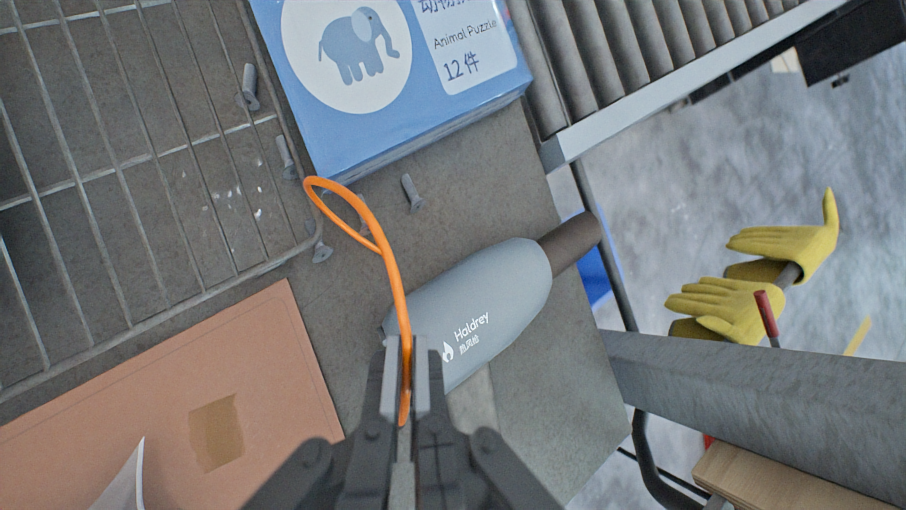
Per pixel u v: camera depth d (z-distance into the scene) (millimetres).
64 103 239
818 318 1847
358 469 95
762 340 1643
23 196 204
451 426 116
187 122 265
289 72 251
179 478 237
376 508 83
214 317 254
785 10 615
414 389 121
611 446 383
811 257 444
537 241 325
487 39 320
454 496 88
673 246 1481
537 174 385
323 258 287
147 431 233
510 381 345
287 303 273
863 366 247
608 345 469
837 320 1917
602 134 404
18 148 203
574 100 421
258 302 266
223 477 246
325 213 271
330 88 261
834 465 245
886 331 2118
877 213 2248
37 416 214
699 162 1611
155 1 240
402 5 291
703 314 425
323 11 265
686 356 361
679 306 458
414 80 288
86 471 220
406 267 318
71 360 201
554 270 315
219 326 255
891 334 2138
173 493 235
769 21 553
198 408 245
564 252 319
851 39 785
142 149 253
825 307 1885
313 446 97
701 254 1544
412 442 120
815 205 1964
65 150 211
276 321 269
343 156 259
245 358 259
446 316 251
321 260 288
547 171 417
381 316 304
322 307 287
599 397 384
